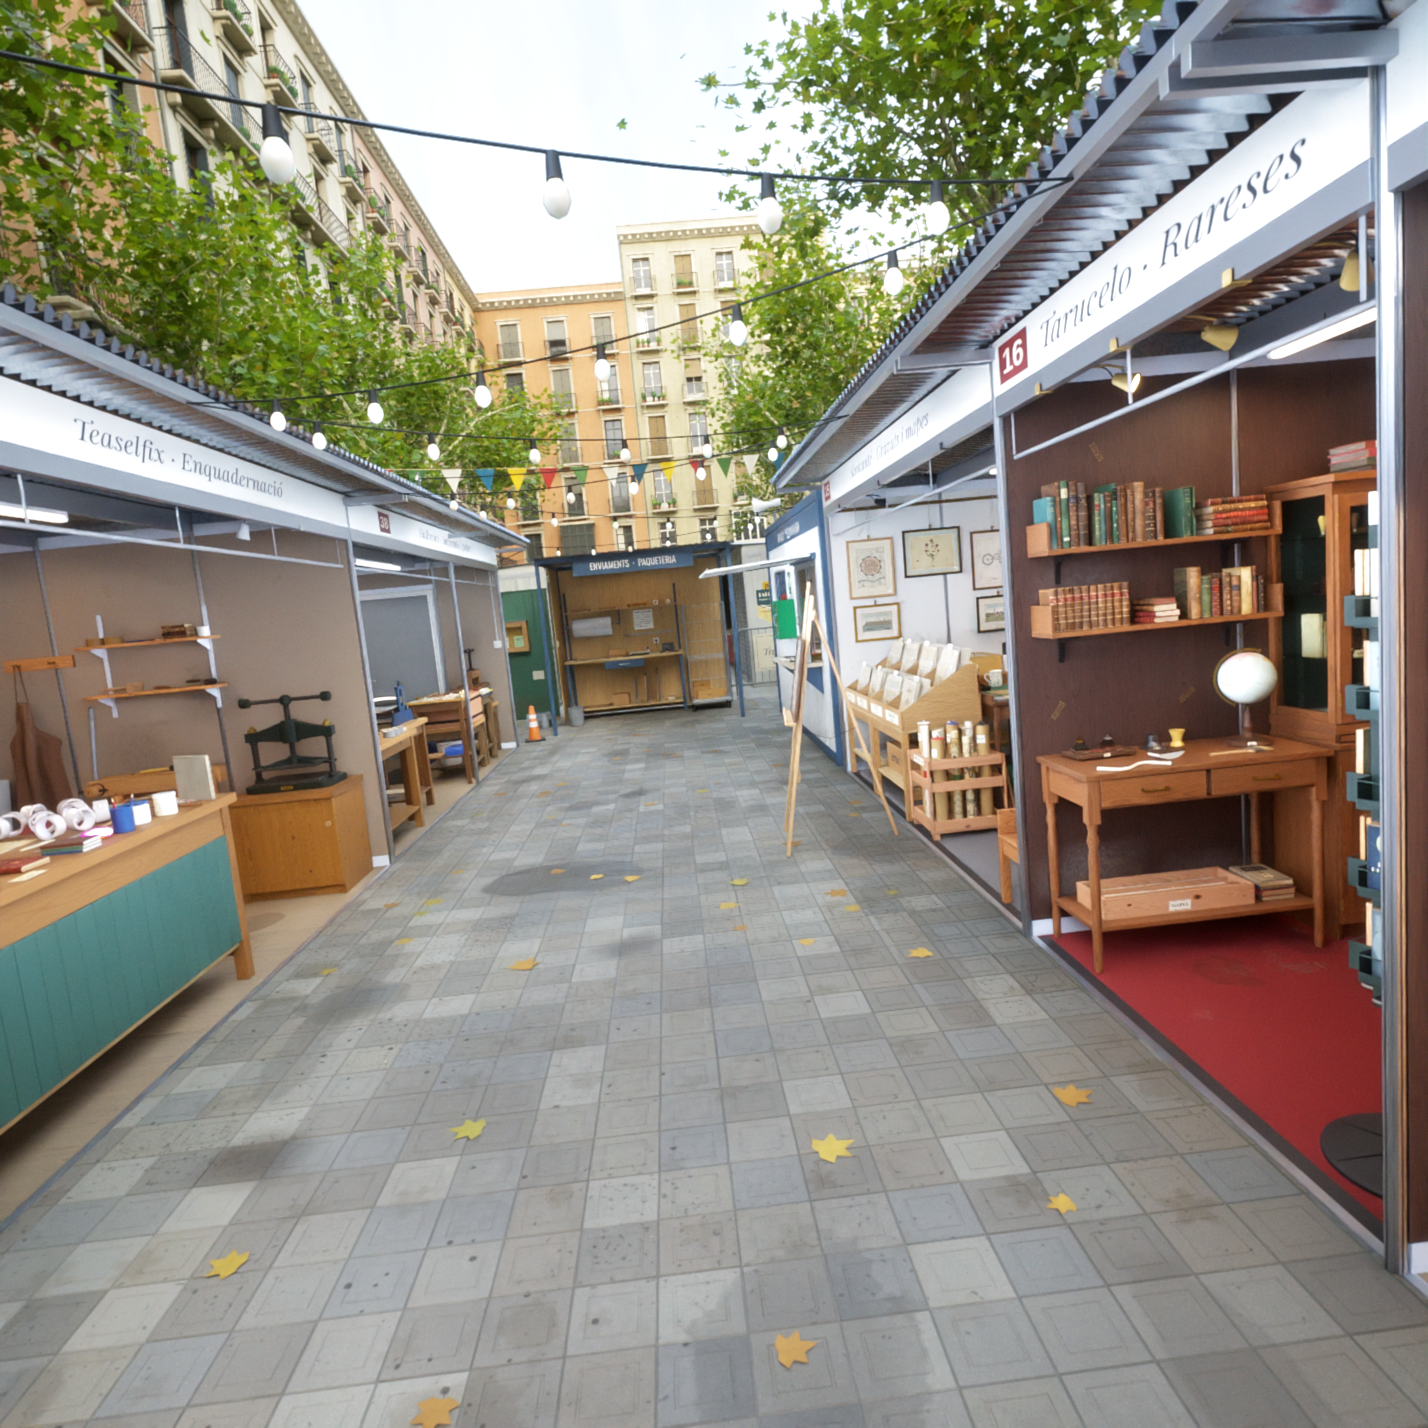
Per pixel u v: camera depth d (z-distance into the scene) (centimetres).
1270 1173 229.0
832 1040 318.1
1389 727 180.2
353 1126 291.9
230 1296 220.6
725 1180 246.8
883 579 769.7
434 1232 237.4
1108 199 237.6
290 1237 240.3
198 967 387.7
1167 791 341.7
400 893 548.1
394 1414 182.8
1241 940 368.1
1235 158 208.0
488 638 1120.9
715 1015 346.0
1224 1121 252.4
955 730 564.2
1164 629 380.4
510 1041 340.7
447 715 933.3
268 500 474.2
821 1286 205.8
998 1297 197.8
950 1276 205.1
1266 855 394.3
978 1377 178.5
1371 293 295.5
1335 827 354.5
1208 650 382.5
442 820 745.7
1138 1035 301.9
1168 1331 185.0
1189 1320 187.1
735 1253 218.8
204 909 397.0
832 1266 211.6
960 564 771.1
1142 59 175.5
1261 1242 206.9
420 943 457.7
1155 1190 226.8
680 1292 208.0
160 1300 221.8
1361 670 385.4
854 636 776.4
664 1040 330.0
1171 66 166.9
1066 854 389.1
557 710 1413.2
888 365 375.9
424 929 477.8
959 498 766.7
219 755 603.4
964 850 526.1
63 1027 302.9
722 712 1297.9
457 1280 218.6
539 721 1403.7
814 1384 180.5
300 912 528.9
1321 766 345.1
